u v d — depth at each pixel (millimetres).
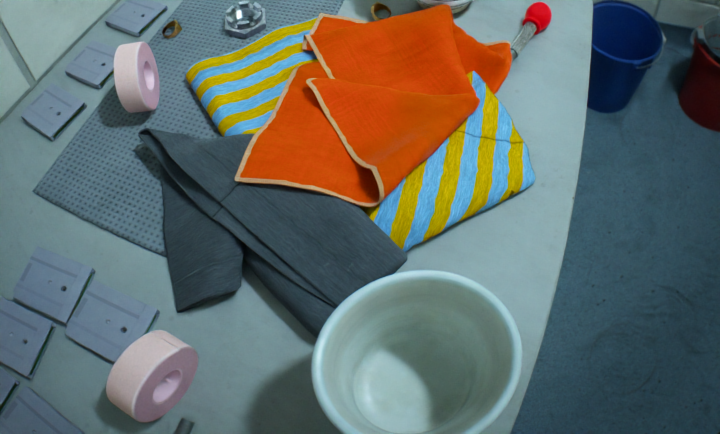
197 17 639
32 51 570
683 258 999
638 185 1220
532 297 318
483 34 549
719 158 1192
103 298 357
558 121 441
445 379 267
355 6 618
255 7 612
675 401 704
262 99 507
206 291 345
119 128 512
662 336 856
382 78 512
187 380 296
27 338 325
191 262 368
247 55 560
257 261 362
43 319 340
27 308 355
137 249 401
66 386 299
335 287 331
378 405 261
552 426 775
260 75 534
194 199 413
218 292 344
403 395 264
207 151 432
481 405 203
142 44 514
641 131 1358
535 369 905
